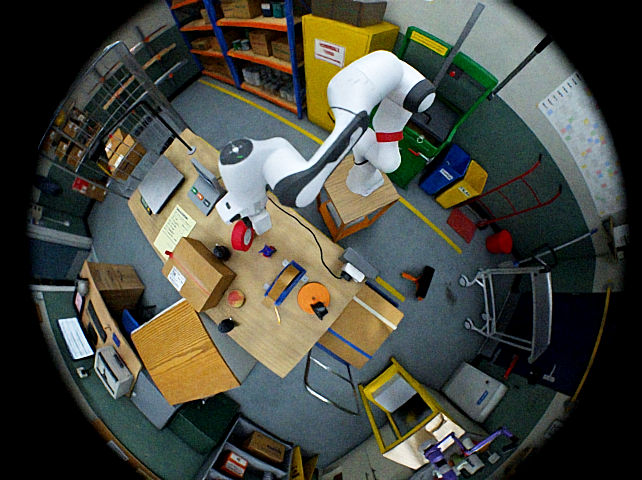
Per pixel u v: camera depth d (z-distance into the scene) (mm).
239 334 808
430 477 574
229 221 408
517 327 1342
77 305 798
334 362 1586
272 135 1939
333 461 1331
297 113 1903
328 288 865
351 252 705
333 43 909
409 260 1771
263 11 829
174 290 1617
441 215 1864
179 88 1998
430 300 1714
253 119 1975
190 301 682
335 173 1027
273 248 848
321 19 747
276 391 1505
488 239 1805
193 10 914
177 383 786
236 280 851
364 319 1277
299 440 1391
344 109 300
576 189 650
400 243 1794
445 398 1409
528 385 766
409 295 1716
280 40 1144
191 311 881
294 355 805
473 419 909
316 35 893
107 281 1081
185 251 715
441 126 1098
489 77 585
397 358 1608
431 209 1869
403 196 1877
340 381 1553
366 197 1011
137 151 884
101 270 1076
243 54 1359
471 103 996
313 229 906
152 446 485
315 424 1447
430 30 683
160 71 1464
